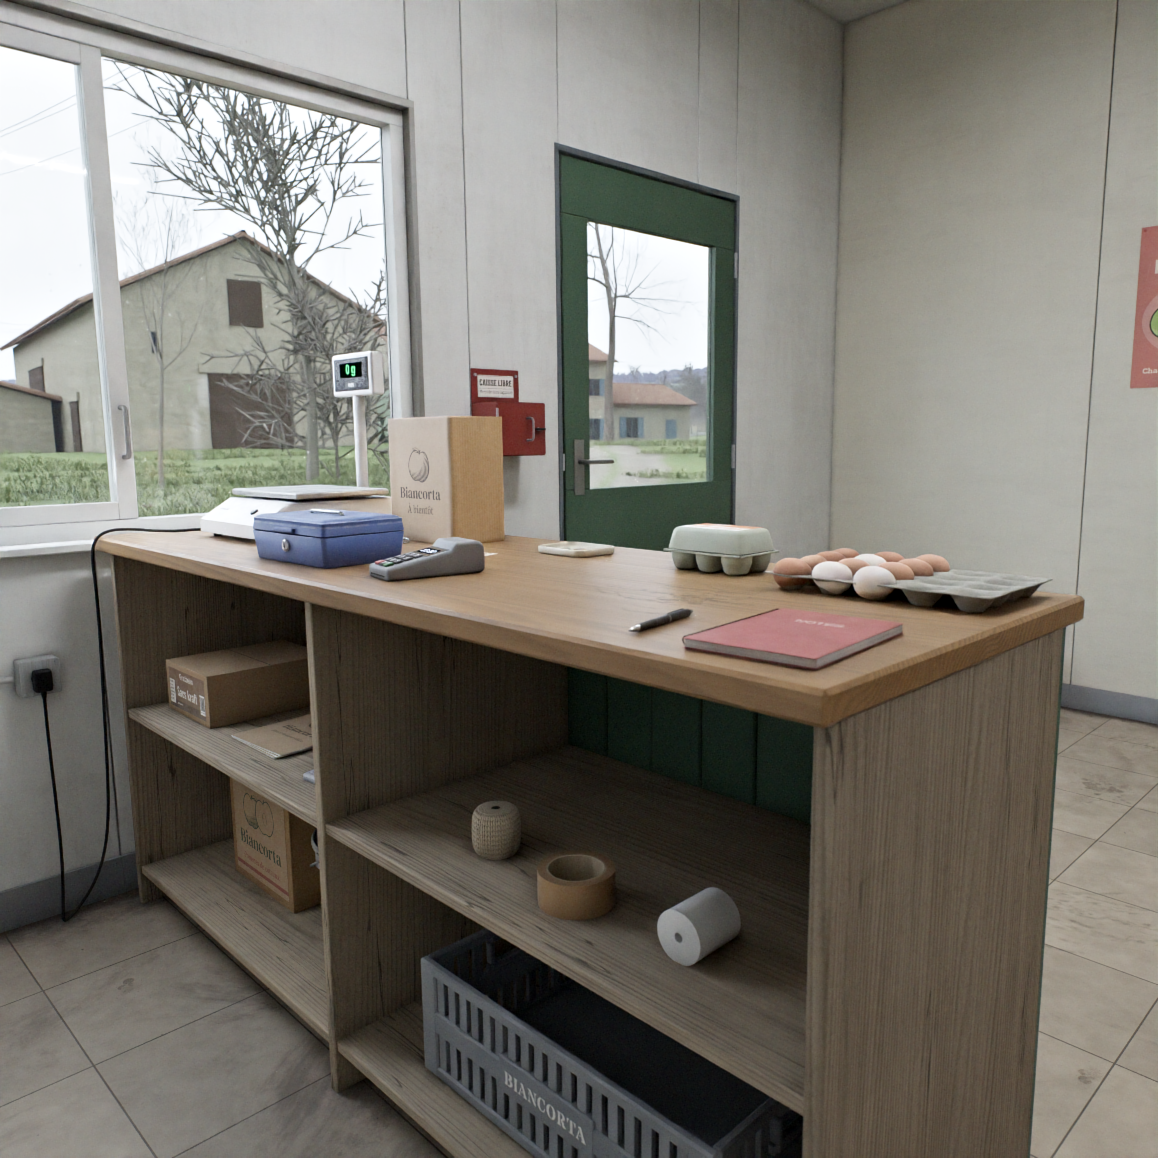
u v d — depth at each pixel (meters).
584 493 3.360
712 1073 1.498
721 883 1.325
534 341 3.127
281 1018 1.831
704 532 1.462
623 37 3.276
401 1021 1.660
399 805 1.620
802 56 4.031
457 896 1.295
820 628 0.982
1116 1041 1.737
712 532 1.451
